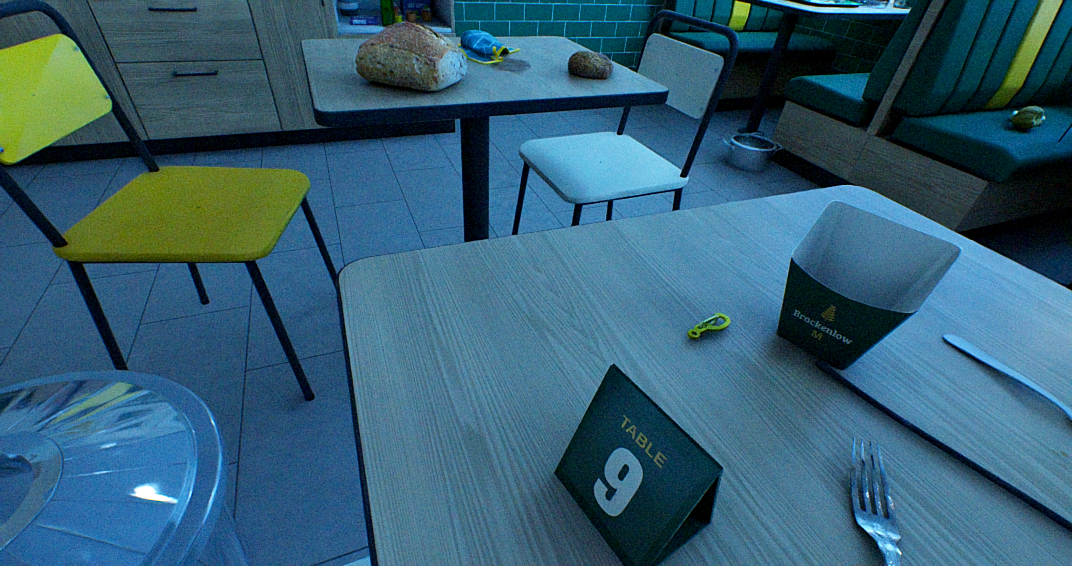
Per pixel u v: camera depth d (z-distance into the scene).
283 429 1.190
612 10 3.281
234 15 2.086
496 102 0.933
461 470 0.314
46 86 0.974
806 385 0.393
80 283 1.005
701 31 3.477
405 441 0.328
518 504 0.298
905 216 0.650
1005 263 0.568
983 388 0.403
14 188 0.875
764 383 0.392
